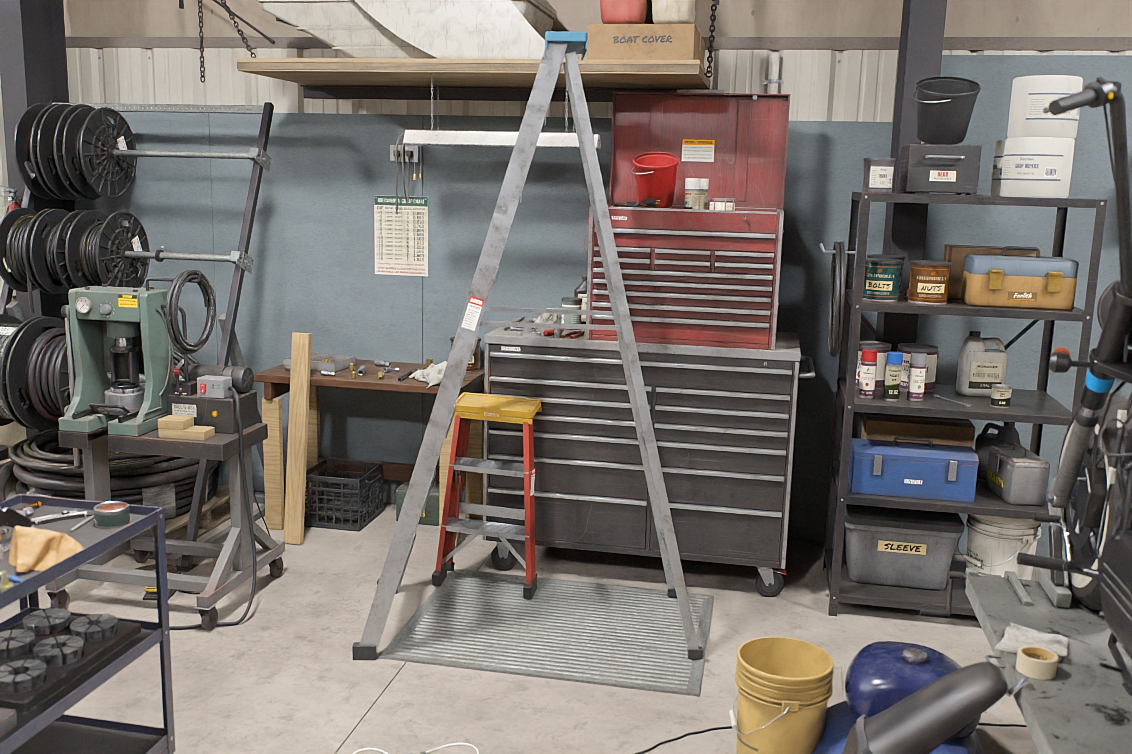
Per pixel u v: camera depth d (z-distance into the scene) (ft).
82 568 14.422
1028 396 14.990
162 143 18.870
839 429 16.163
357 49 15.781
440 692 12.298
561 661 13.146
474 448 18.290
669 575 15.140
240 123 18.505
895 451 14.421
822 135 16.595
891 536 14.834
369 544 17.127
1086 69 15.679
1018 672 8.965
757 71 16.617
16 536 8.555
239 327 19.222
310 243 18.649
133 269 17.387
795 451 17.587
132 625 9.837
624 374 15.054
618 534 15.509
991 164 16.178
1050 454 16.777
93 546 8.741
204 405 14.187
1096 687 8.731
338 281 18.673
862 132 16.468
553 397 16.423
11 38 17.852
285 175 18.512
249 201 17.060
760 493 14.970
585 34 12.198
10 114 18.114
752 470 14.933
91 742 10.031
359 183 18.266
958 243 16.481
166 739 10.035
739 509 15.029
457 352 12.648
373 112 17.987
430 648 13.382
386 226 18.294
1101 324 9.774
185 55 18.481
